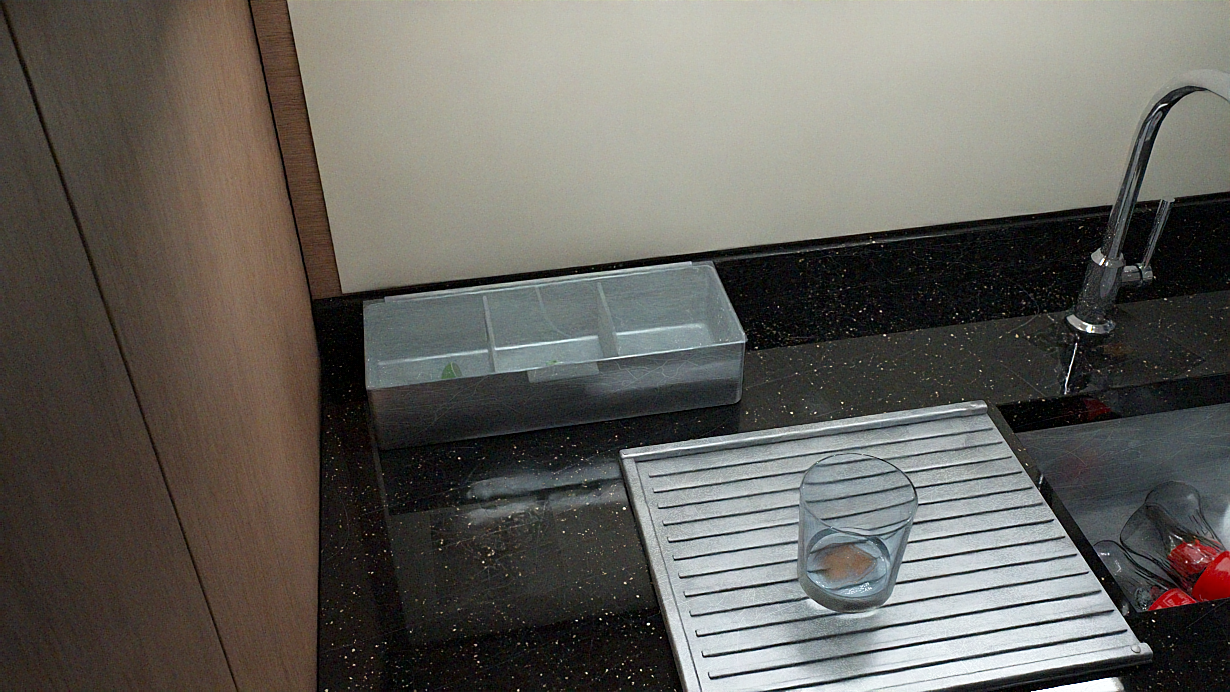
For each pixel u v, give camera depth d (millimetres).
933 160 1138
